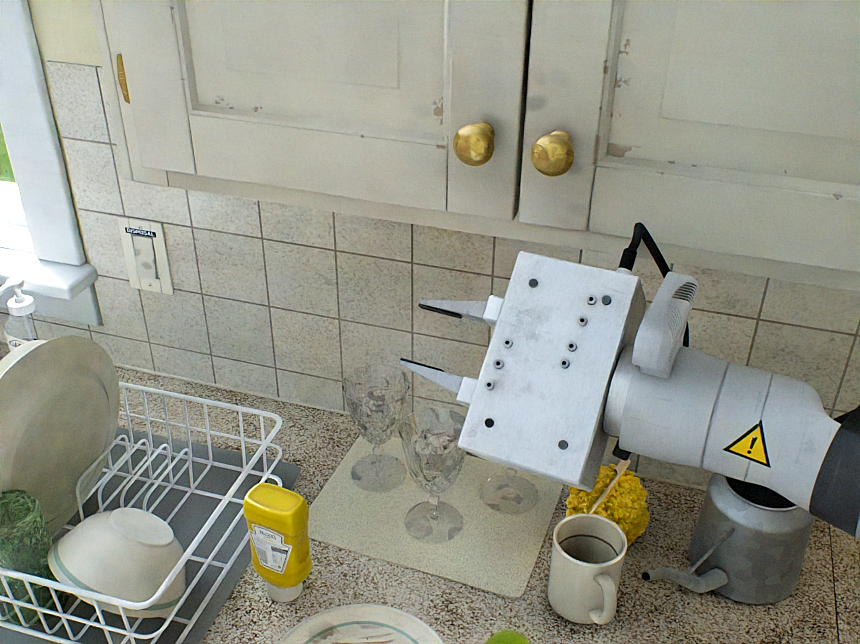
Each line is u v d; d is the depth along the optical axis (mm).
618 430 567
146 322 1361
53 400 978
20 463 953
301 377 1321
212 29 719
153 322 1356
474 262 1129
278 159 757
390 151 721
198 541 939
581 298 575
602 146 669
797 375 1072
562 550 975
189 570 1066
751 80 611
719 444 531
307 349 1289
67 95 1188
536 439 560
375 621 989
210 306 1304
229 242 1232
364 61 690
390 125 719
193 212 1224
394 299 1196
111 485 1188
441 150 707
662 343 505
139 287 1320
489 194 714
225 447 1262
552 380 567
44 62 1183
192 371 1385
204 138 769
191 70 746
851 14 572
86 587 898
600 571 962
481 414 575
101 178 1243
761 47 599
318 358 1292
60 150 1244
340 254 1186
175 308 1327
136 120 781
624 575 1072
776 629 1008
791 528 982
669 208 674
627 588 1056
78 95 1182
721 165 654
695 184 659
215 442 1271
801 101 608
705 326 1076
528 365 574
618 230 696
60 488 1031
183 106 759
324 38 691
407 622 985
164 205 1234
